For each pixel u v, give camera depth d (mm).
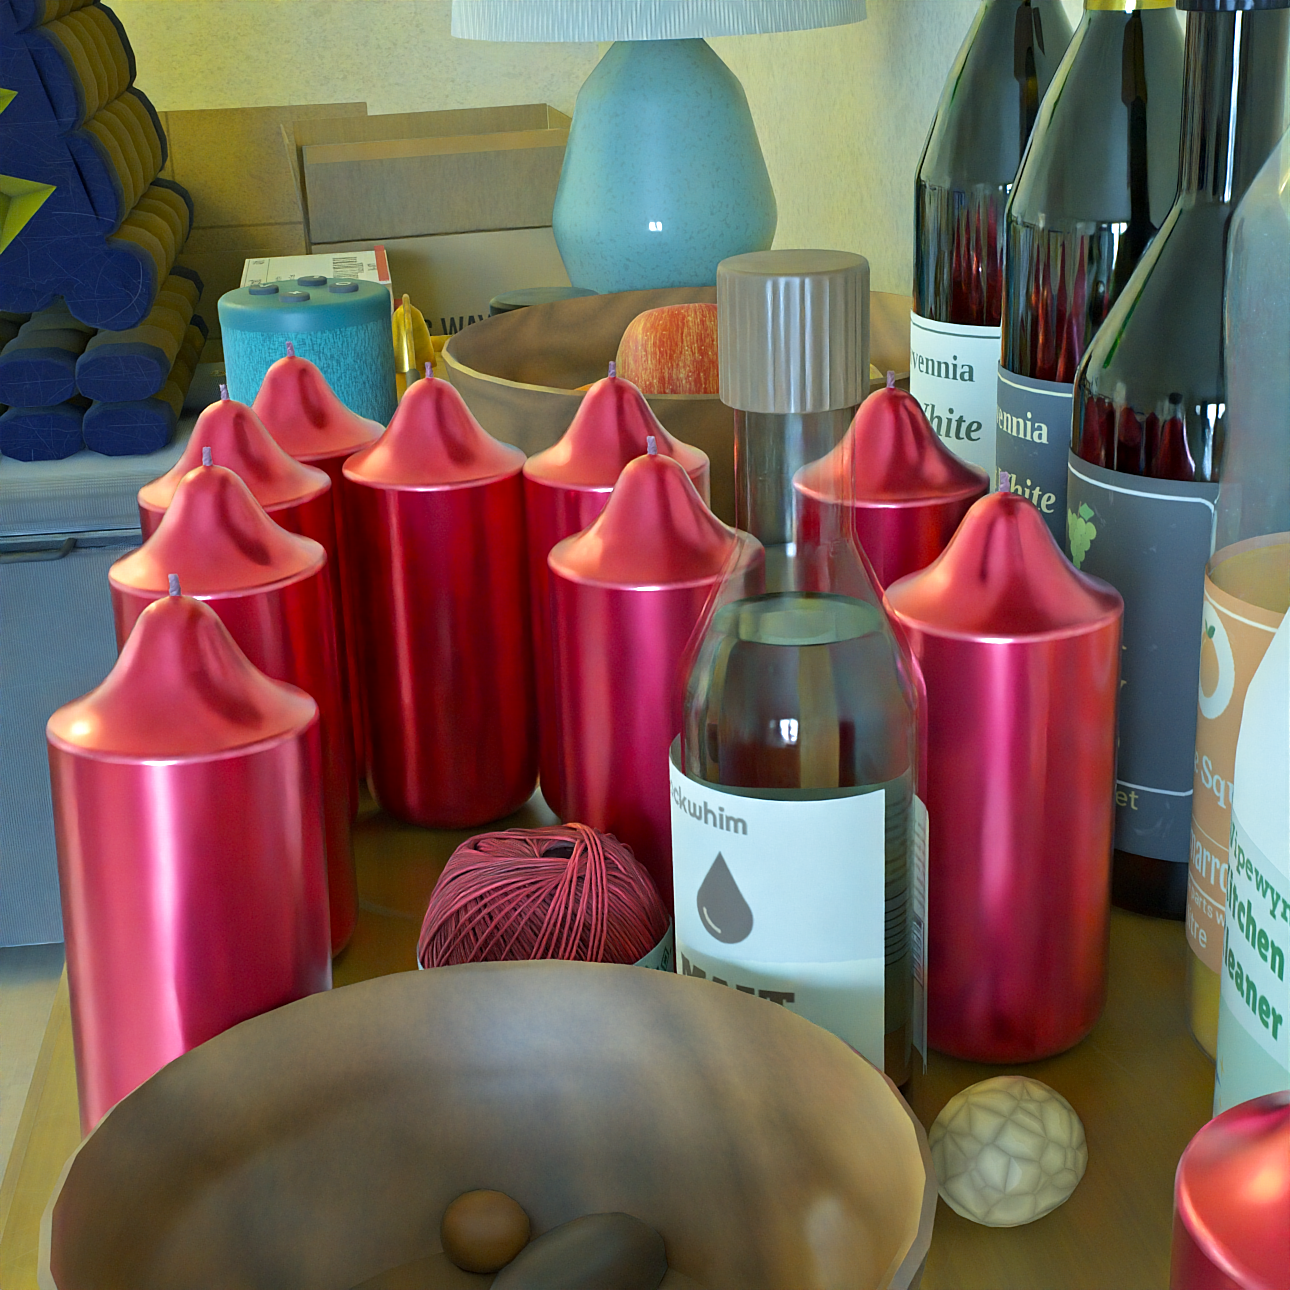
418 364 1385
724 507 955
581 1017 482
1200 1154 296
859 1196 431
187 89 3022
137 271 2121
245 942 462
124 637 574
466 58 3054
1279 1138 286
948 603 516
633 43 1257
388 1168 475
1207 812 528
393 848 694
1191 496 577
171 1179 441
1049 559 517
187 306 2470
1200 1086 541
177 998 461
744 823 472
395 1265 469
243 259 3089
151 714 454
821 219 1589
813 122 1592
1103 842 535
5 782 2216
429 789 691
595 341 1150
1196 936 542
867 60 1403
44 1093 559
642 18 1155
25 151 2068
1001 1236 484
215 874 455
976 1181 477
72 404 2211
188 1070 448
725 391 460
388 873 676
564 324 1139
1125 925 624
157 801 448
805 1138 452
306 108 3043
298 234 3095
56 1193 404
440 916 532
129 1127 431
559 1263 440
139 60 3002
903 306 1114
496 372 1098
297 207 3083
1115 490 590
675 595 553
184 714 454
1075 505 610
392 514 660
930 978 543
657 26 1155
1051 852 524
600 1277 440
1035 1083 489
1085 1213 492
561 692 580
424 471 659
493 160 2722
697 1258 462
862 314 453
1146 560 589
